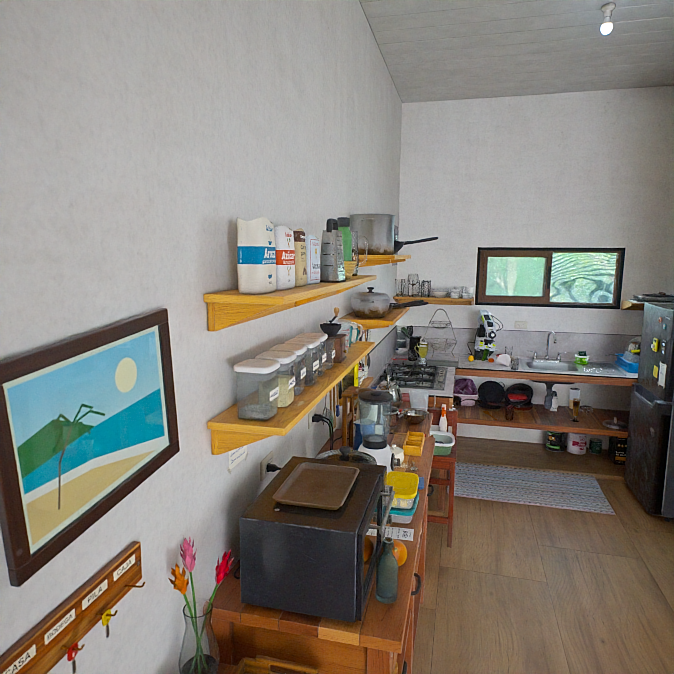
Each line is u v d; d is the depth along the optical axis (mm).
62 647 895
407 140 4998
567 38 3481
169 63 1163
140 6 1057
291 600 1375
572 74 4165
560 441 4870
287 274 1533
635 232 4656
